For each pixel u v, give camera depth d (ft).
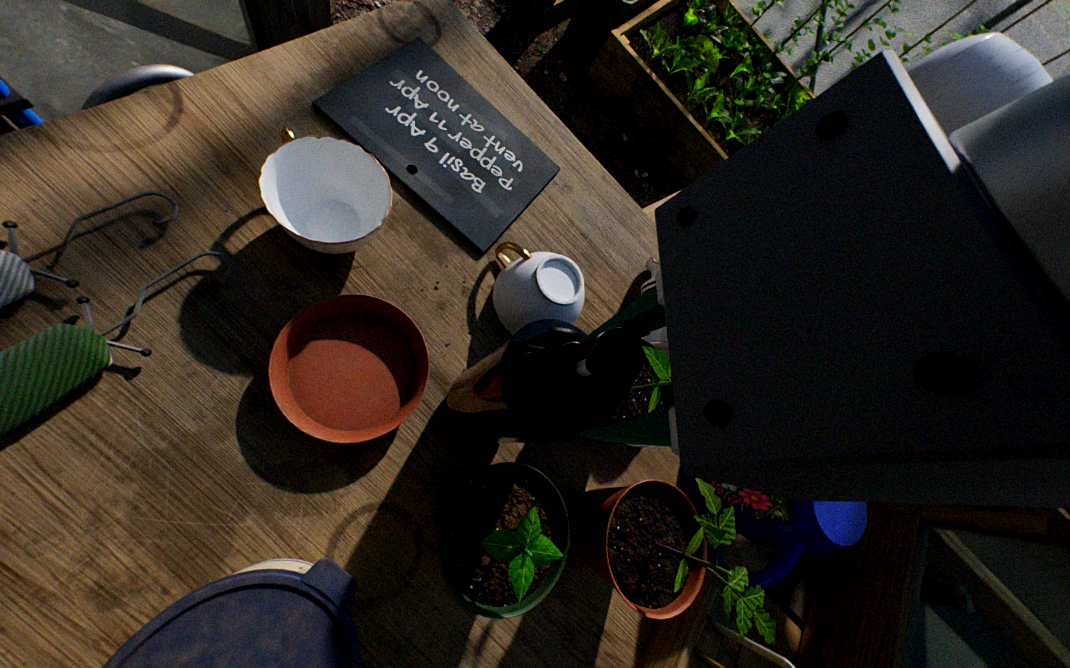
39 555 0.806
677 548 1.017
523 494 0.918
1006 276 0.222
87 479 0.855
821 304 0.290
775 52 5.879
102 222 0.990
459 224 1.319
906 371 0.241
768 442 0.290
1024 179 0.232
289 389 1.023
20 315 0.892
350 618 0.752
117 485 0.867
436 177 1.338
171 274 1.008
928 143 0.270
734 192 0.386
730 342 0.340
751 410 0.307
